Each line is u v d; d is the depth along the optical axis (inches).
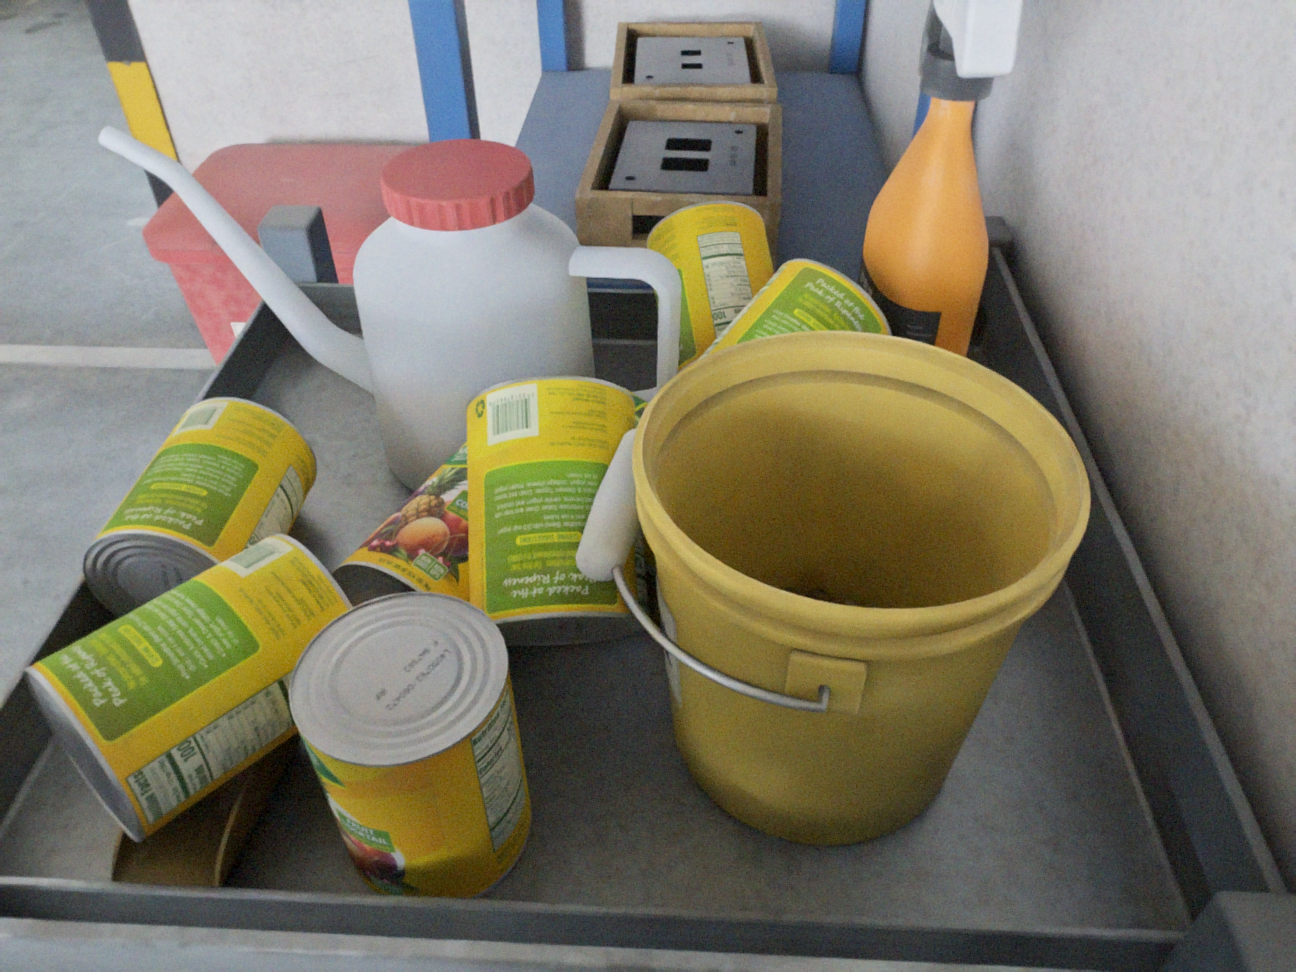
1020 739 17.61
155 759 13.67
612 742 17.63
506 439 16.16
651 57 45.80
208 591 15.03
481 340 19.56
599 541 14.32
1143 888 15.54
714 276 22.98
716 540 17.73
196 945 7.25
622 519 14.72
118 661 13.90
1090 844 16.10
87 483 60.29
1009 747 17.49
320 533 21.71
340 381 26.02
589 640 17.94
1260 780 14.30
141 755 13.54
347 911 14.04
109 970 7.59
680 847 16.12
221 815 16.33
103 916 14.54
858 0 48.68
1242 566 14.92
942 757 15.02
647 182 35.72
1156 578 17.65
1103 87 20.57
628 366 26.44
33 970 7.67
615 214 34.57
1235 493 15.17
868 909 15.32
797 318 19.69
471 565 16.33
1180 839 15.52
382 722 13.25
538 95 48.98
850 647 11.98
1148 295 18.26
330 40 53.13
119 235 84.54
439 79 29.36
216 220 21.63
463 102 29.77
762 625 12.25
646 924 13.83
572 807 16.67
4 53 120.32
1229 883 13.40
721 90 42.01
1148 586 16.36
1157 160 18.05
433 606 14.81
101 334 72.85
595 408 16.43
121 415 65.42
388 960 7.22
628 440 16.10
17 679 16.84
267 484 19.57
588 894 15.54
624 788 16.94
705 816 16.53
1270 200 14.46
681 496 16.19
